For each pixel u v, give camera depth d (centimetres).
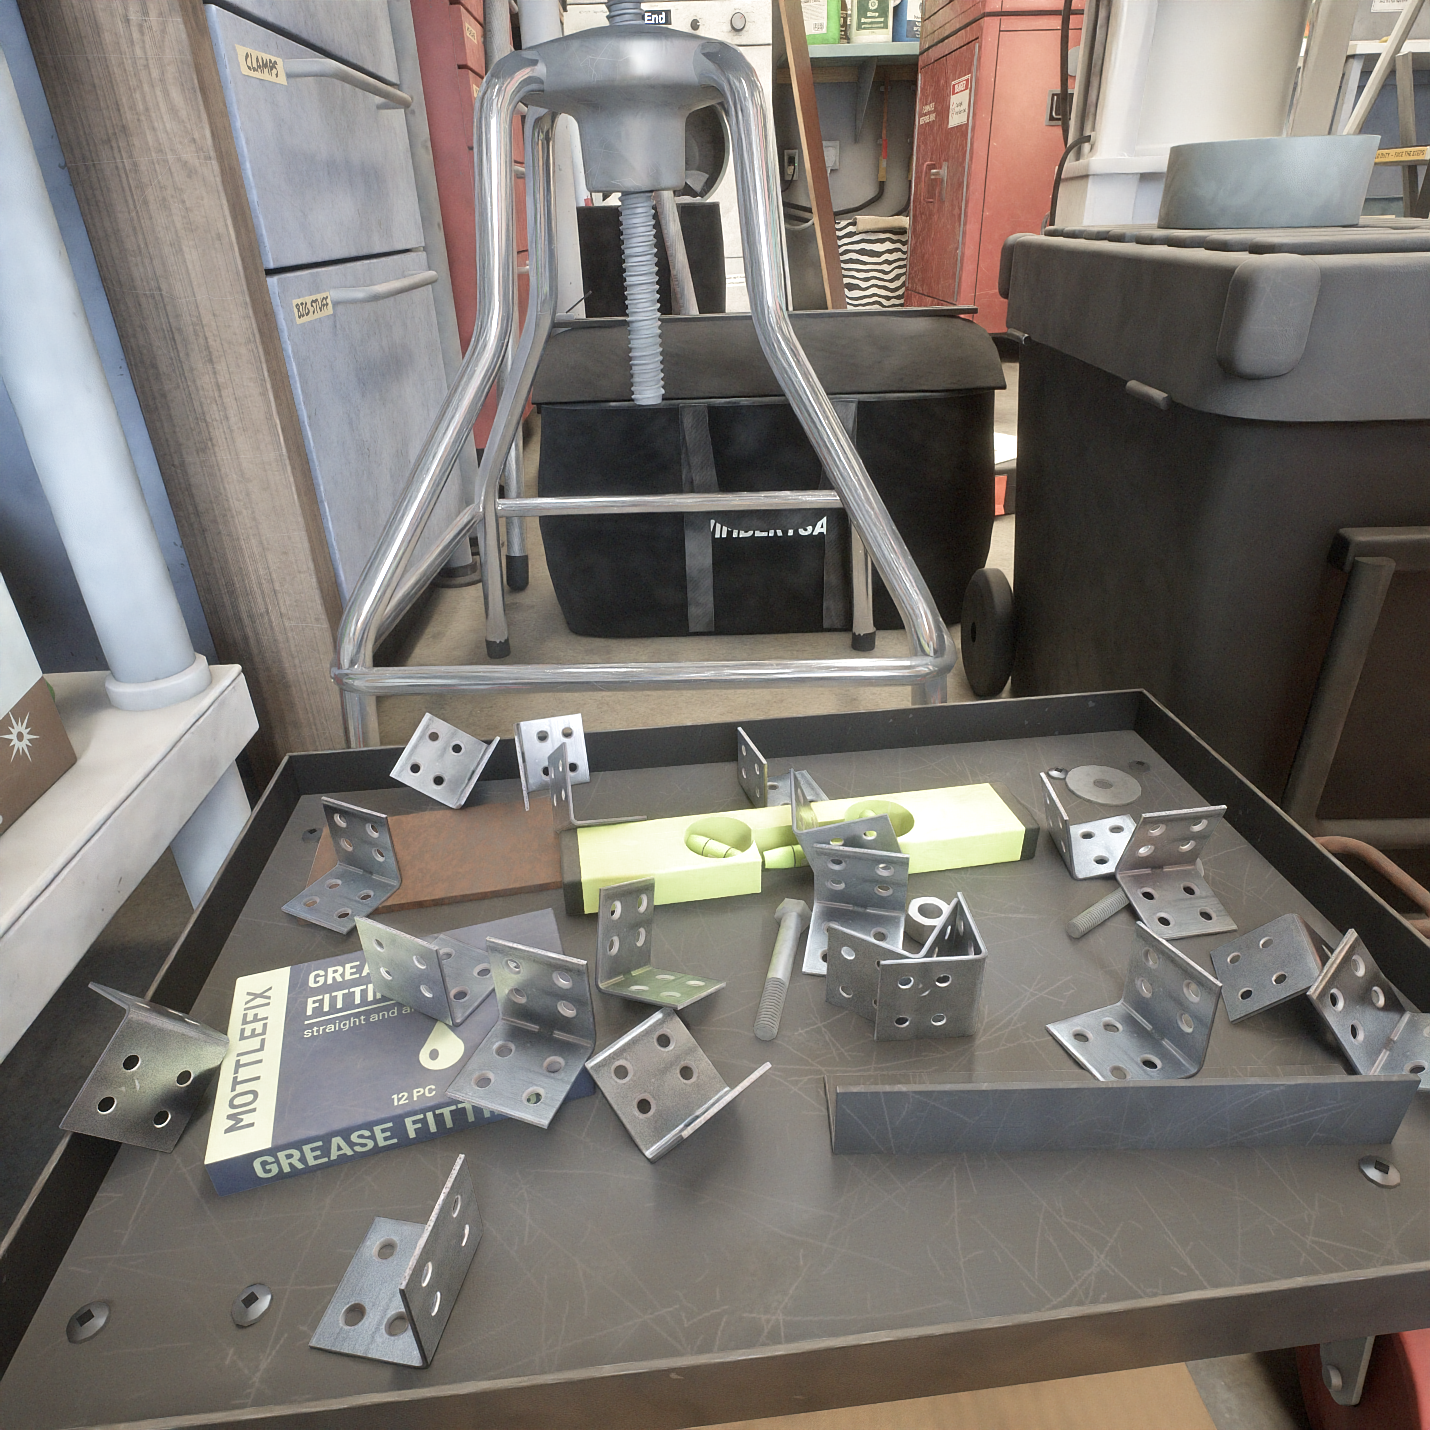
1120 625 61.7
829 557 100.4
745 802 51.1
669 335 96.2
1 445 66.7
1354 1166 30.8
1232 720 53.5
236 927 43.3
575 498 94.4
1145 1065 34.8
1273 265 40.2
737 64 53.9
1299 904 42.3
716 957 40.6
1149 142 175.8
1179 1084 30.2
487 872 45.5
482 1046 34.0
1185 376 47.2
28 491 68.3
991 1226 29.5
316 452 68.6
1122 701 55.6
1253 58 165.5
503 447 87.1
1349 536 46.3
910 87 388.8
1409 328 41.1
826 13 342.6
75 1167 30.4
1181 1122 31.0
